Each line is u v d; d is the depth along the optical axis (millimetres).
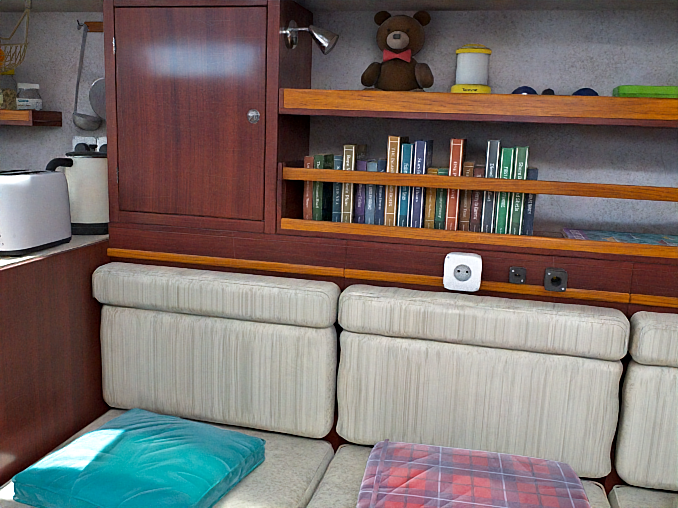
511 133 1710
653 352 1355
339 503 1366
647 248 1418
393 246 1547
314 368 1557
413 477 1250
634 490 1467
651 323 1351
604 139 1659
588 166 1679
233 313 1564
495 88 1700
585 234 1597
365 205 1650
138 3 1596
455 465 1305
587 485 1486
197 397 1640
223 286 1561
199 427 1484
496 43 1680
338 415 1662
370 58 1762
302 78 1728
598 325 1371
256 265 1626
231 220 1638
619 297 1434
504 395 1451
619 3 1522
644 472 1417
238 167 1609
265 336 1570
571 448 1441
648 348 1356
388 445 1385
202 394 1634
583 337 1380
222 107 1591
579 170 1686
